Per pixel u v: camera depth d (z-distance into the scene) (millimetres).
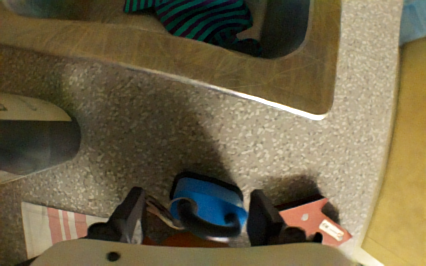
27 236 177
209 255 55
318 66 182
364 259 1135
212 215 129
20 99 117
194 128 182
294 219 168
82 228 178
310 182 186
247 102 183
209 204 129
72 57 177
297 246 57
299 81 182
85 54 175
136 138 181
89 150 180
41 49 173
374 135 188
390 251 920
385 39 187
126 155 181
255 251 56
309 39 182
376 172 188
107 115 180
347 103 186
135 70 179
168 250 56
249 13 287
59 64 178
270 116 184
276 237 91
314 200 176
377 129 188
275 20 289
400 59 1122
